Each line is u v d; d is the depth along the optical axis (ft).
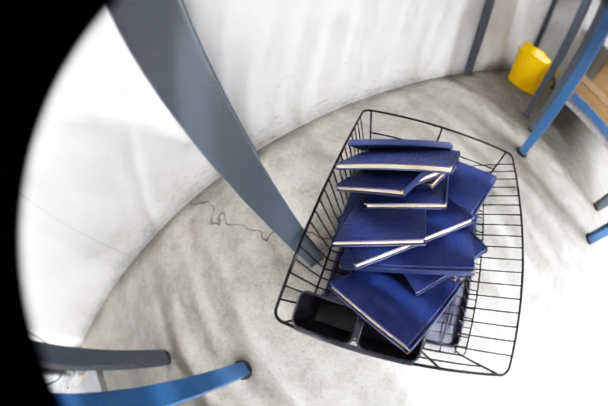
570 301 1.242
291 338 1.248
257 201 0.608
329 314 1.111
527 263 1.403
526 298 1.296
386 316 0.716
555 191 1.696
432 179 1.021
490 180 1.127
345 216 1.074
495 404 1.005
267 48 1.063
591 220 1.562
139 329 1.160
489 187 1.116
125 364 0.599
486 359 1.153
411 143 1.050
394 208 1.003
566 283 1.310
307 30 1.099
